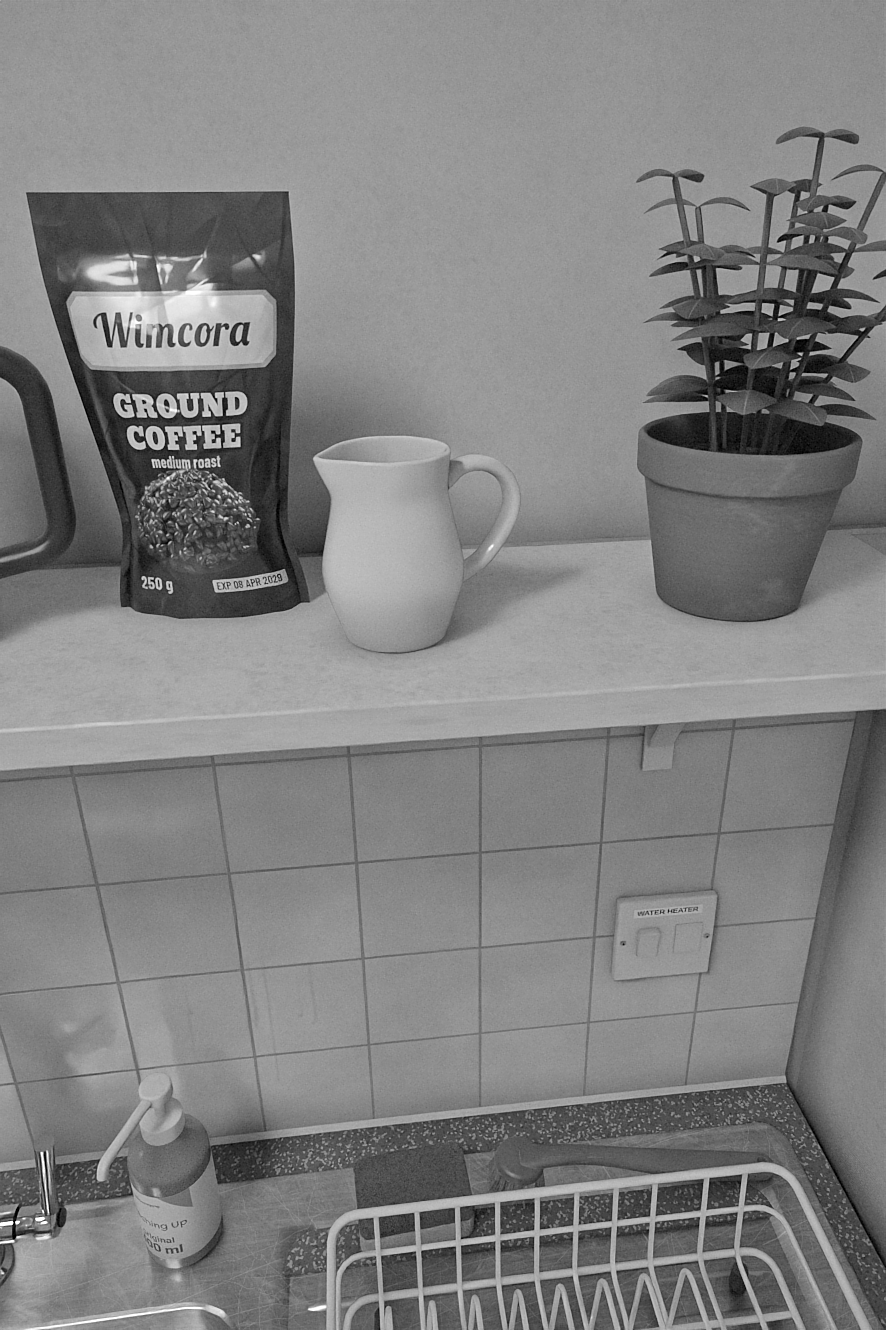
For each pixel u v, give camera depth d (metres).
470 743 0.707
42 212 0.454
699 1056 0.886
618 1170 0.828
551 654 0.481
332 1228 0.671
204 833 0.714
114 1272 0.756
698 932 0.804
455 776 0.718
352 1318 0.728
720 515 0.482
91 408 0.495
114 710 0.432
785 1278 0.752
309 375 0.587
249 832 0.719
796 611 0.528
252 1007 0.796
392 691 0.446
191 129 0.523
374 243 0.559
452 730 0.444
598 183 0.559
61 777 0.679
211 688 0.451
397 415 0.604
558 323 0.591
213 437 0.484
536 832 0.750
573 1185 0.697
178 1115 0.718
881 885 0.755
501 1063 0.860
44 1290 0.745
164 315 0.466
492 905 0.778
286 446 0.510
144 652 0.490
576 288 0.583
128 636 0.509
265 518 0.511
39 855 0.706
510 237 0.566
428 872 0.755
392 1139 0.860
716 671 0.461
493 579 0.581
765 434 0.488
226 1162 0.842
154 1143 0.710
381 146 0.537
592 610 0.534
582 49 0.529
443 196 0.552
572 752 0.721
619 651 0.483
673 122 0.550
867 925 0.780
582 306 0.588
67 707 0.436
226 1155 0.849
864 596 0.547
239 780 0.697
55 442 0.475
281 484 0.519
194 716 0.427
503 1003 0.828
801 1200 0.687
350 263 0.562
